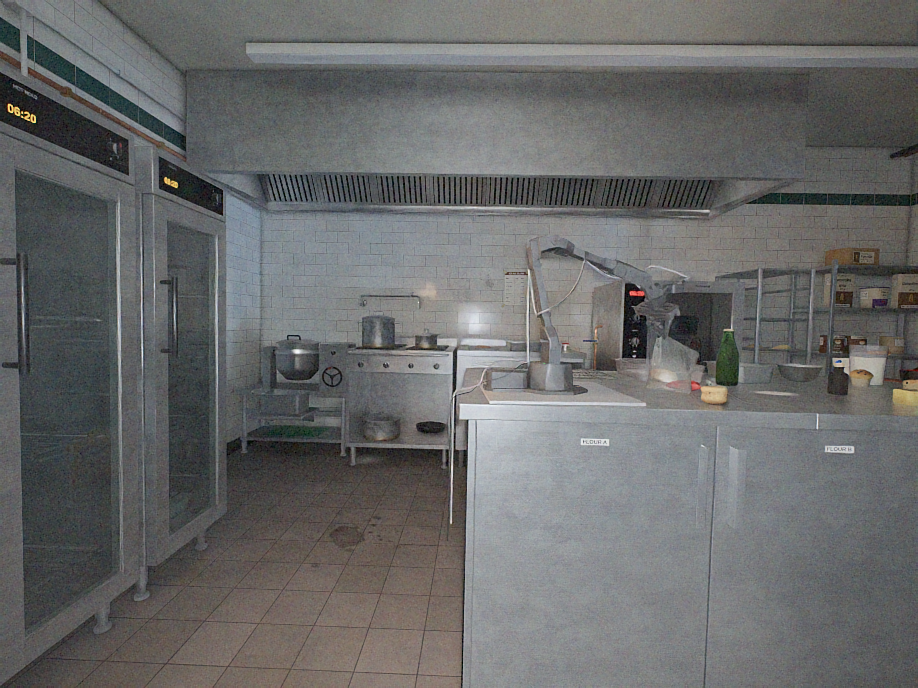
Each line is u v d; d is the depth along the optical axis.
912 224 3.799
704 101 2.771
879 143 3.731
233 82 2.848
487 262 3.944
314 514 2.493
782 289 3.882
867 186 3.824
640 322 3.148
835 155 3.820
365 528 2.339
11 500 1.136
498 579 1.151
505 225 3.925
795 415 1.082
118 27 2.371
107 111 2.313
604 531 1.138
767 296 3.888
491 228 3.930
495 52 2.503
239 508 2.550
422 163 2.837
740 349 3.135
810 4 2.159
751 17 2.258
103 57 2.281
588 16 2.278
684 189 3.690
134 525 1.555
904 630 1.128
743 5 2.176
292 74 2.835
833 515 1.120
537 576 1.148
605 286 3.544
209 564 1.965
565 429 1.129
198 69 2.846
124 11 2.318
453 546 2.171
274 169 2.862
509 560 1.148
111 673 1.356
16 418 1.144
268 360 3.607
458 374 3.271
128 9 2.302
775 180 2.825
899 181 3.815
